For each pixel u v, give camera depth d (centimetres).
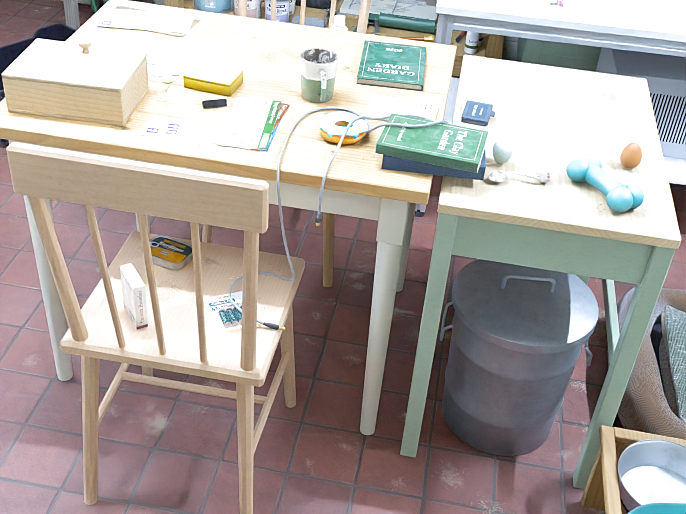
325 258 257.8
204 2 363.7
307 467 209.7
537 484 210.5
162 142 178.0
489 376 202.2
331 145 181.7
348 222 291.0
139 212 144.6
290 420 221.2
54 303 210.9
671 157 291.6
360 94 200.7
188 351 172.7
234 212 141.3
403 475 209.8
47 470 204.0
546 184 179.1
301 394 228.3
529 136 194.6
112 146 176.7
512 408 205.8
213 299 185.4
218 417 220.1
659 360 245.3
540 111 204.4
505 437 212.1
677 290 256.2
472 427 214.1
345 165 175.9
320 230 286.4
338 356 240.4
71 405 220.1
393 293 192.3
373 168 175.7
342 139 178.0
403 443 211.7
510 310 197.7
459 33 368.0
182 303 183.8
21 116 182.2
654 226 169.7
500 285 203.8
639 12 259.0
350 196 180.3
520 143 191.8
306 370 235.2
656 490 187.5
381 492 205.5
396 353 242.8
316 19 364.6
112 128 181.0
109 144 176.5
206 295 186.4
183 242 196.2
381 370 206.1
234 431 216.9
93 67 183.4
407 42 225.3
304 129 186.2
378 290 191.5
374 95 199.3
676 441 191.7
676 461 190.9
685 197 317.8
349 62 213.6
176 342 174.4
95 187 143.2
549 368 198.6
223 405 223.4
